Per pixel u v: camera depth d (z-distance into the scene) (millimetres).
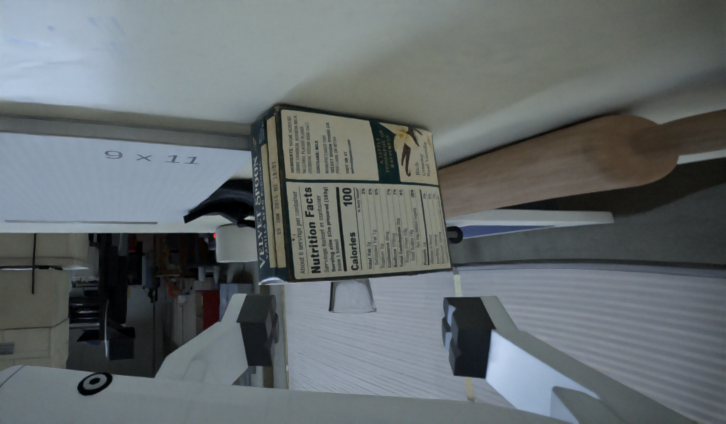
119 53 143
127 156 231
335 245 185
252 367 3442
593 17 138
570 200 1086
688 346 981
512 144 264
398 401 74
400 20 128
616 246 1012
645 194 981
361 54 149
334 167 192
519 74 167
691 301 970
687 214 945
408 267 200
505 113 210
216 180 296
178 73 159
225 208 423
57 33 129
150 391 86
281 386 3121
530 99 193
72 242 1531
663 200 964
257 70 158
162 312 14260
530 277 1207
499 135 245
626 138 211
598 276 1065
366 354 2056
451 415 69
